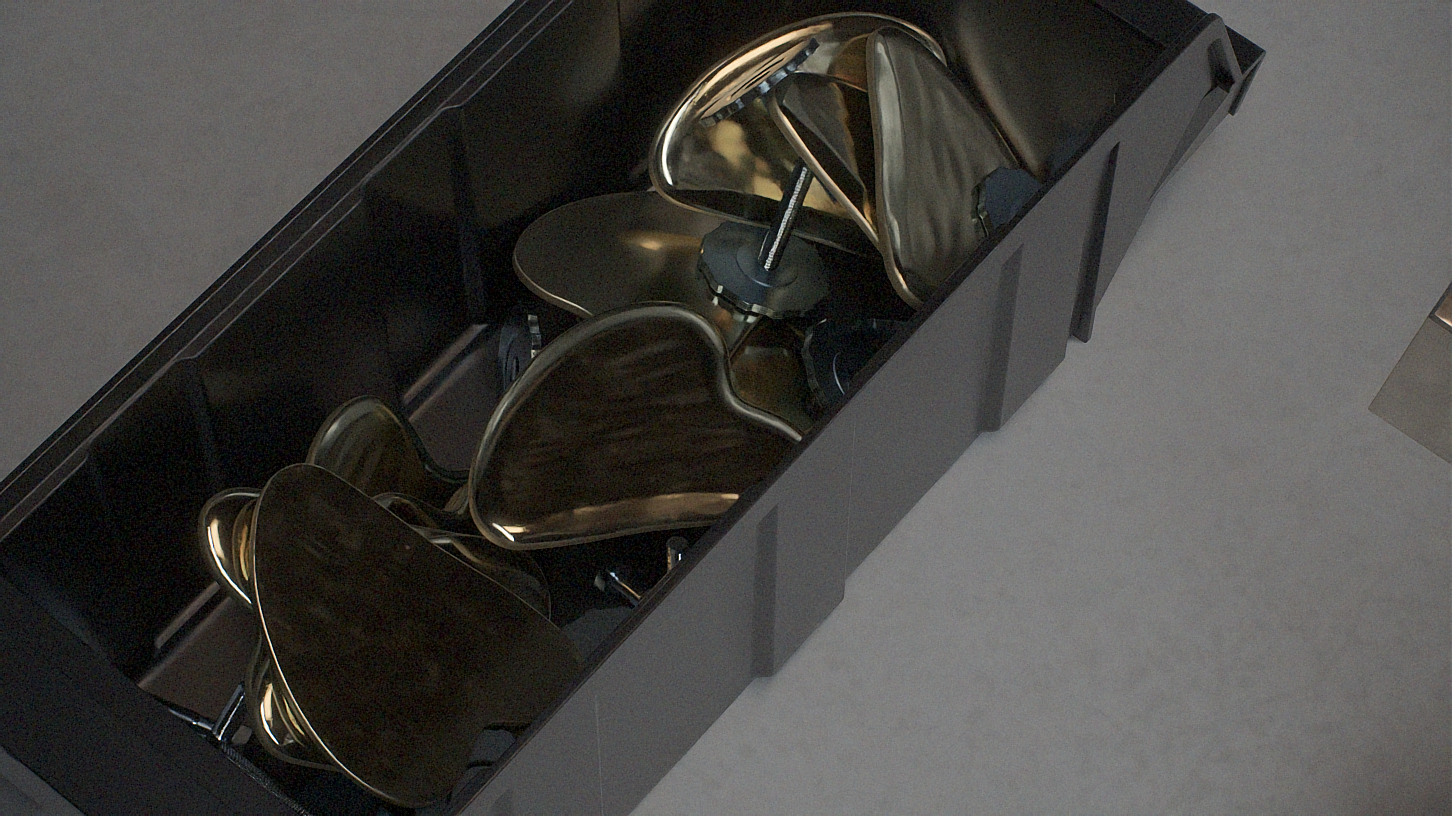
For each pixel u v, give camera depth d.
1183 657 0.985
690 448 0.958
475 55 0.938
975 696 0.979
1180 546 1.002
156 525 0.944
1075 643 0.987
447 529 0.960
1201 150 1.066
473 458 0.945
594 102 0.999
